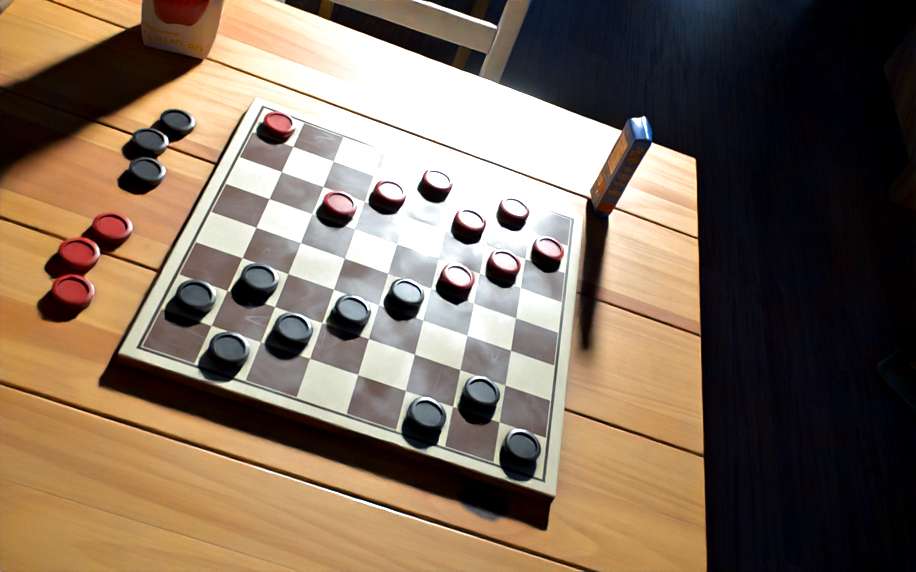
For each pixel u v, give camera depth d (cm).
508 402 88.3
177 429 77.5
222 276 87.4
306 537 75.0
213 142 100.0
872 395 225.7
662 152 124.5
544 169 114.5
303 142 102.4
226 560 71.8
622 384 95.9
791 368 222.9
